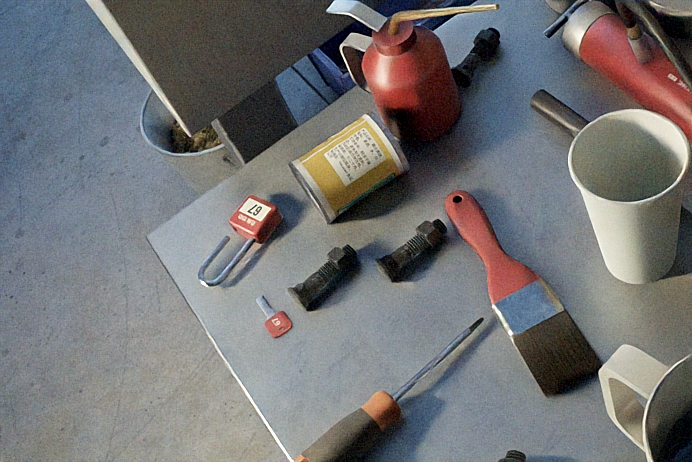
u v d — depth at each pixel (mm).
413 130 928
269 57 1041
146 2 919
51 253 2229
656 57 841
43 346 2075
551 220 848
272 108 1361
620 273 781
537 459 729
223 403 1850
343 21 1064
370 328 844
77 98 2527
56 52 2679
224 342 884
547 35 941
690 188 820
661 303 769
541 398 757
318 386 827
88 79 2558
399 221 900
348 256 871
